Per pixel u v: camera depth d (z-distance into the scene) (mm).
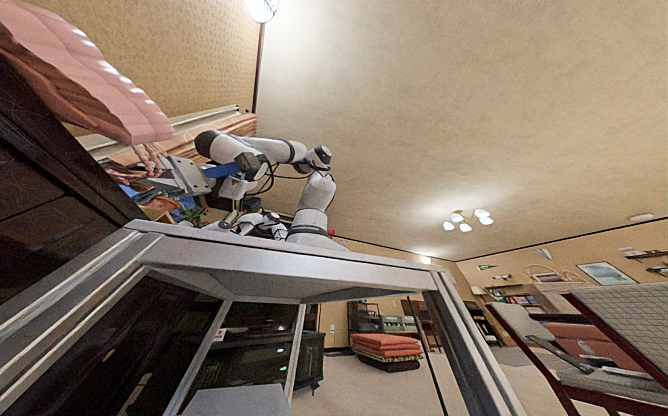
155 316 635
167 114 673
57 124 148
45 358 105
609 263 2862
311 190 494
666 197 2221
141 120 170
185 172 274
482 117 1415
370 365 1603
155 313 622
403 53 1085
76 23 364
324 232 414
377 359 1490
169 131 202
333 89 1274
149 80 553
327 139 1646
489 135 1552
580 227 3006
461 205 2540
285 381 699
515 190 2203
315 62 1140
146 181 222
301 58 1124
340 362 1680
